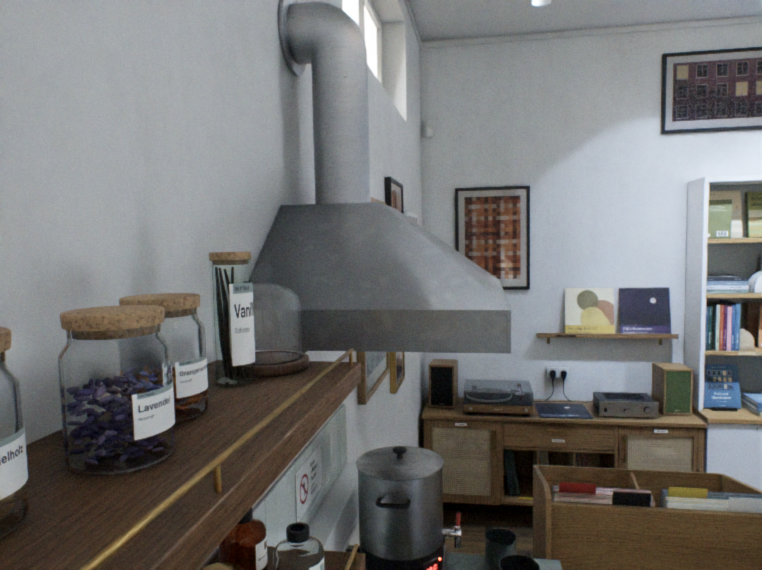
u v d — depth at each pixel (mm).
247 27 1055
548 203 3930
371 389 2062
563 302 3966
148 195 740
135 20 714
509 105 3921
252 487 466
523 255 3964
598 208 3877
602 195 3866
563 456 4021
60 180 586
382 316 951
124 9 692
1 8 515
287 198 1266
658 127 3773
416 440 3655
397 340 950
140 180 723
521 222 3949
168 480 447
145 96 734
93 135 636
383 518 1366
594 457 3985
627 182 3833
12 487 363
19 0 535
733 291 3524
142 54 728
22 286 537
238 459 488
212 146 916
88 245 627
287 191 1266
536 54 3865
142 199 727
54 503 411
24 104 540
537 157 3918
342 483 1594
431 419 3714
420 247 1055
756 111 3648
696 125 3714
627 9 3494
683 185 3776
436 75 3988
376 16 3080
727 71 3658
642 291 3864
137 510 397
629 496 1928
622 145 3820
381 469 1391
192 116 853
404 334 947
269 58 1163
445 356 4136
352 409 1881
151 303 571
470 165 3998
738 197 3677
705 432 3483
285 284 1026
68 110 598
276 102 1202
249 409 636
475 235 4009
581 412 3677
